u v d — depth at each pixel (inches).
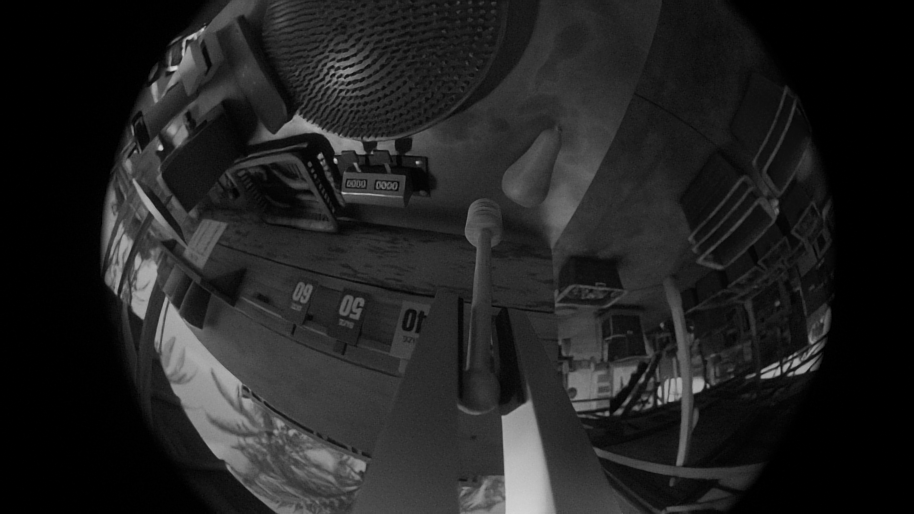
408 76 6.93
